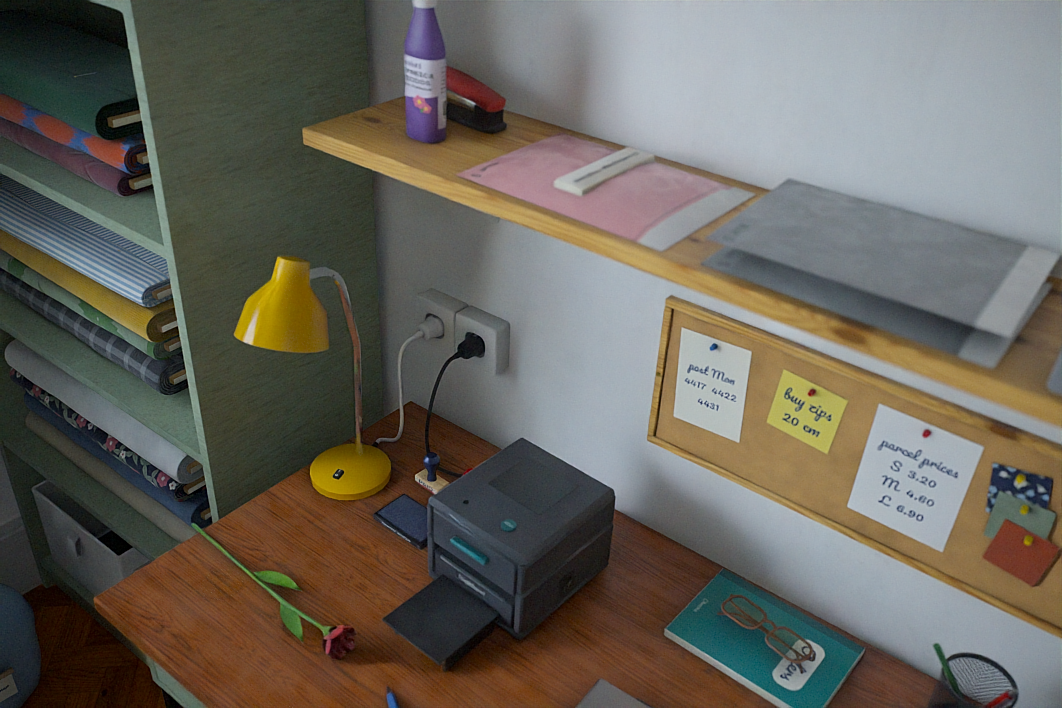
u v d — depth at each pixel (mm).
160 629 1241
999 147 952
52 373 1854
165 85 1174
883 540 1209
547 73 1255
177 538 1775
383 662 1212
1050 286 944
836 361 1150
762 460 1276
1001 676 1196
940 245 936
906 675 1229
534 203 1058
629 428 1421
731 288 924
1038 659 1155
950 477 1116
